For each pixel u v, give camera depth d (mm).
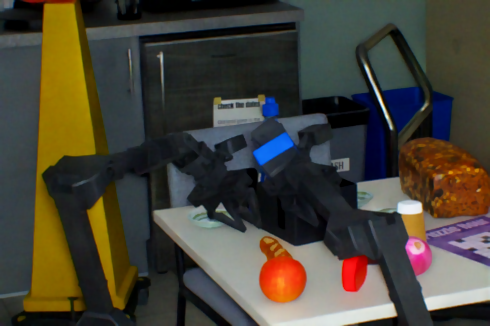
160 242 4493
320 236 2586
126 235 4487
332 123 4925
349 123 4951
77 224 2061
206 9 4546
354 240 1909
